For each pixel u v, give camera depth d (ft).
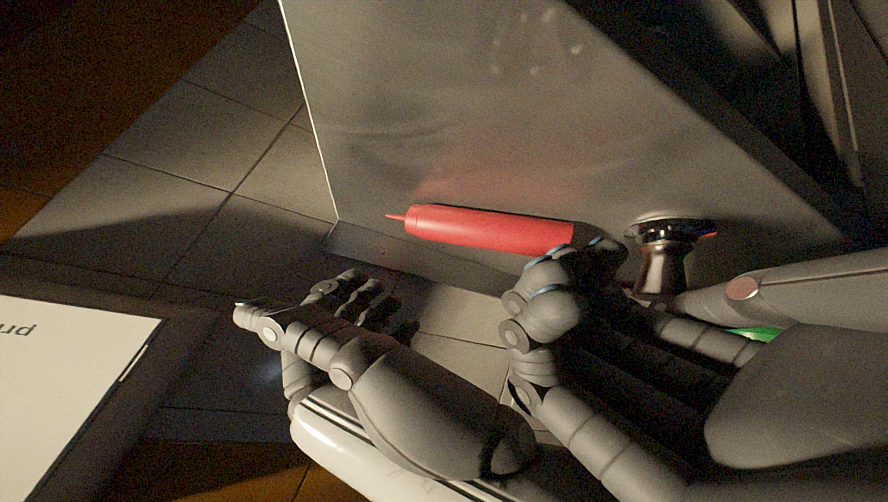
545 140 0.497
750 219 0.599
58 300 0.750
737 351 0.317
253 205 1.293
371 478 0.261
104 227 1.072
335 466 0.284
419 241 1.470
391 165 0.716
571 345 0.376
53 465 0.681
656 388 0.320
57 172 1.046
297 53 0.429
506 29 0.327
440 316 1.587
